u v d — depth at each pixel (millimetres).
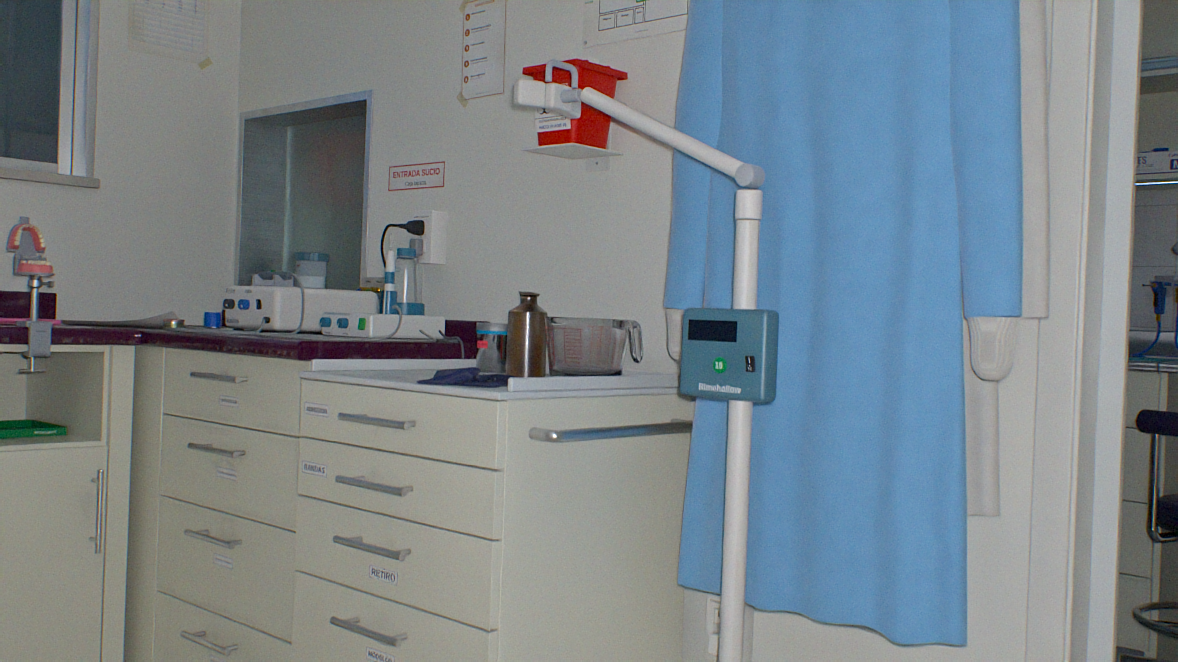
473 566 1651
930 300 1520
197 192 2987
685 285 1810
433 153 2505
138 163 2868
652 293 2076
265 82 2973
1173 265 3707
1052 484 1571
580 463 1751
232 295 2445
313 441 1930
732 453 1528
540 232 2274
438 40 2501
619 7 2136
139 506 2451
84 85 2782
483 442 1642
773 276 1679
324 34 2796
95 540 2343
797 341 1655
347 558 1858
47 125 2784
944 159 1519
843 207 1597
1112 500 1590
